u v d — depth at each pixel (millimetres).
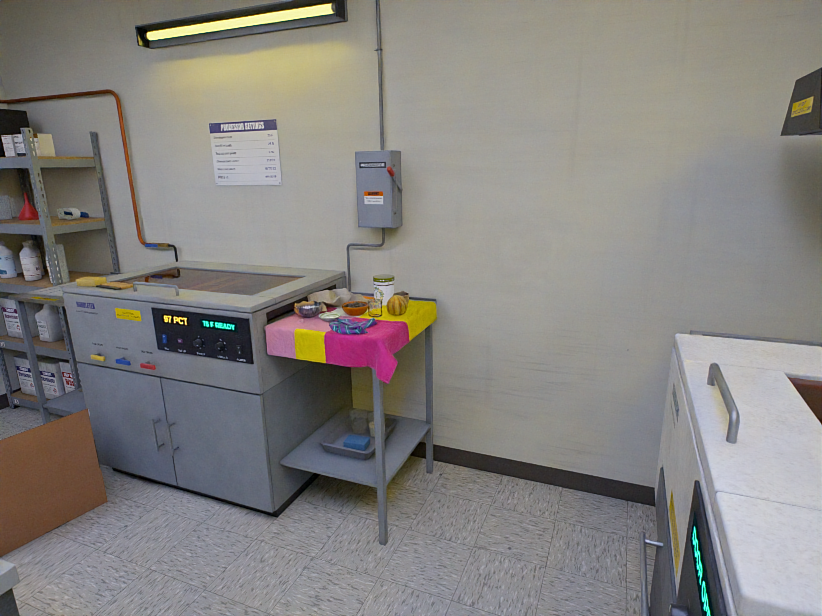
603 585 2002
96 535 2330
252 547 2238
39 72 3278
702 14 1908
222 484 2425
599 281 2290
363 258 2719
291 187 2778
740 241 2045
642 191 2133
